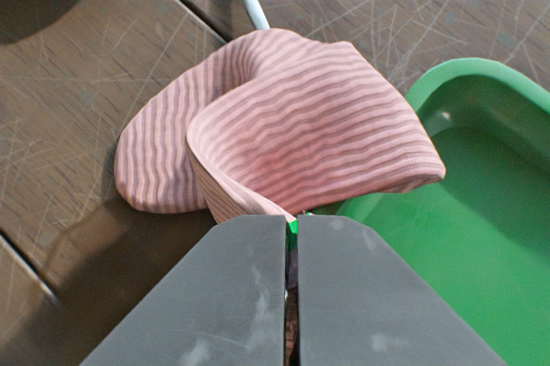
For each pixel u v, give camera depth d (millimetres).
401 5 237
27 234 217
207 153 182
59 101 231
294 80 195
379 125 186
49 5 242
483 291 203
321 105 194
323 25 236
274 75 195
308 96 195
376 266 85
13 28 240
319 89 194
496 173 213
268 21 237
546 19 232
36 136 228
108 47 236
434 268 205
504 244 207
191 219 216
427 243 208
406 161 179
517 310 201
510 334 199
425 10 236
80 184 222
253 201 119
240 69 220
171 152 218
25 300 211
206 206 214
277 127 196
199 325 73
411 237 209
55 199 221
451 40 232
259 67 205
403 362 65
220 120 190
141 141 219
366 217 211
